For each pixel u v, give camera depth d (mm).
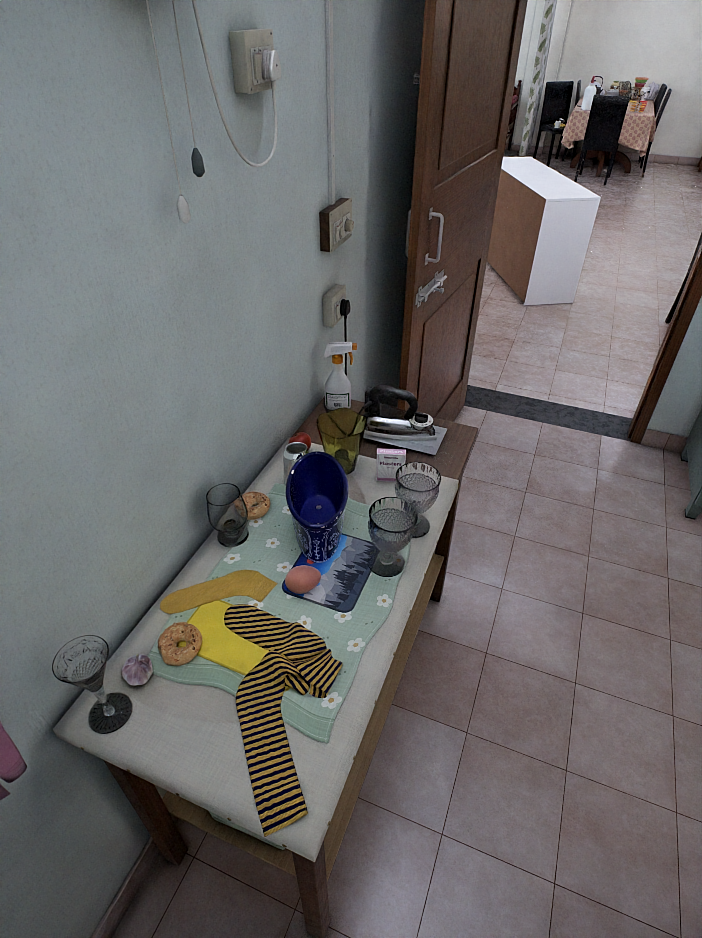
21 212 729
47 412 845
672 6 6969
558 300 4289
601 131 6694
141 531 1133
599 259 5029
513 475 2766
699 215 6047
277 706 1034
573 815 1621
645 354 3703
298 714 1025
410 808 1633
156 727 1009
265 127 1195
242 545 1339
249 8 1053
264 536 1362
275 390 1543
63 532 934
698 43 7077
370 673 1091
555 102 7590
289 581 1195
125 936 1409
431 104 1615
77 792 1144
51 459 873
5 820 971
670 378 2710
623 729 1811
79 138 782
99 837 1262
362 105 1621
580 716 1843
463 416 3150
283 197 1334
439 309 2277
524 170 4412
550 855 1545
